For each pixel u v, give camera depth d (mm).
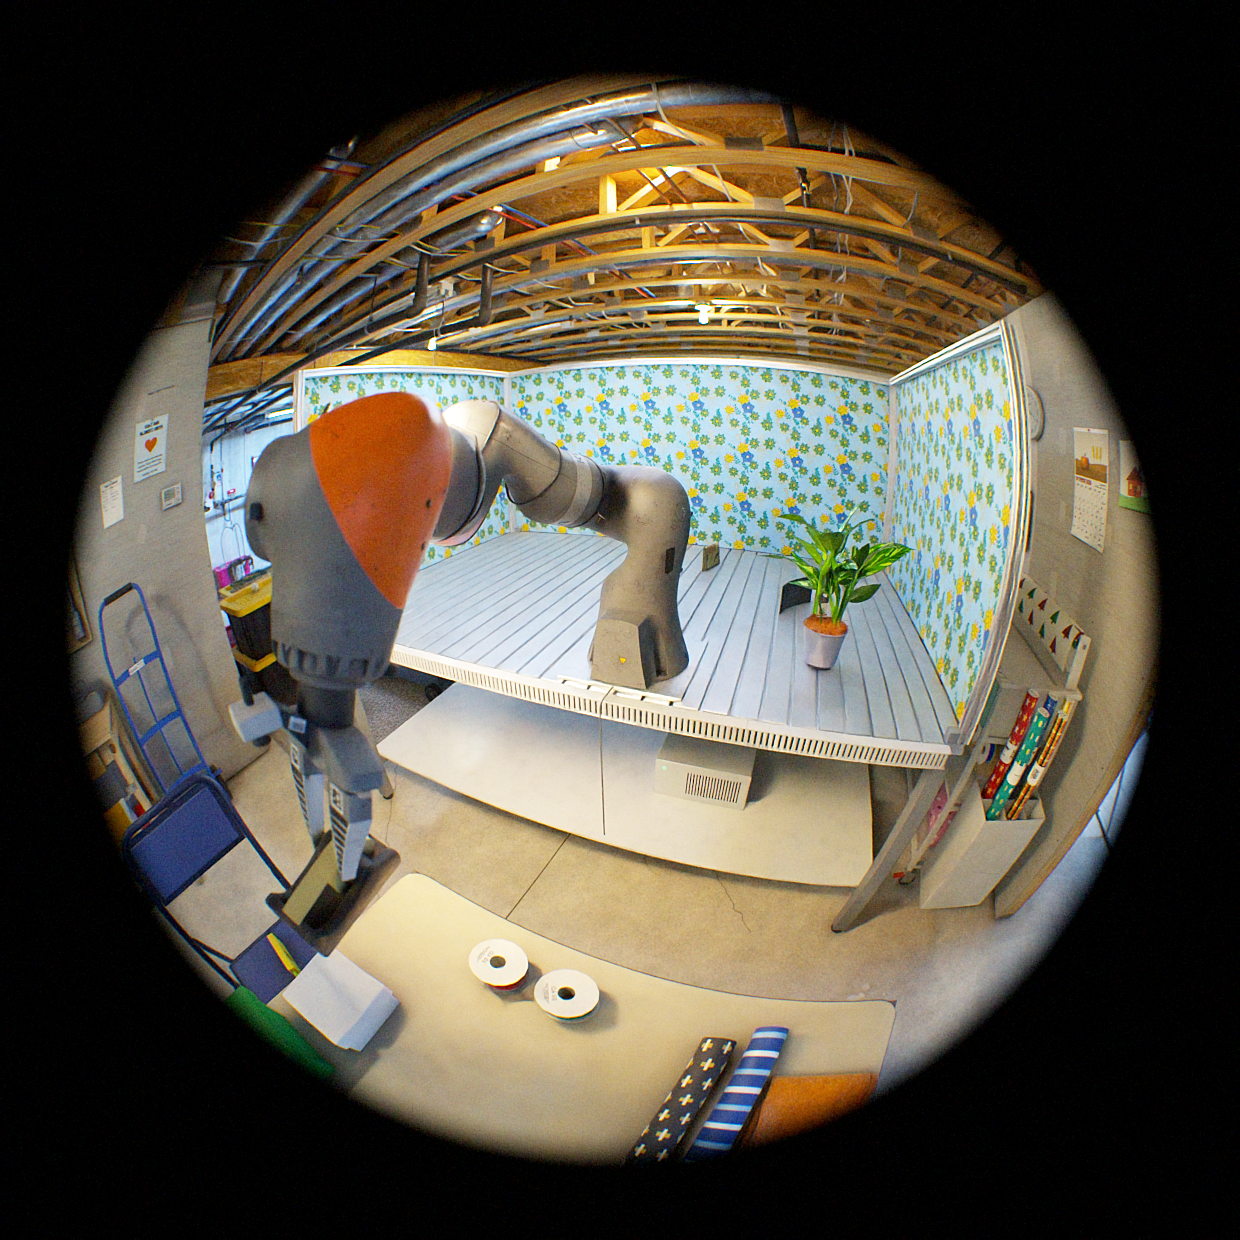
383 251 1163
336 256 1040
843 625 1011
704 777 1374
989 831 755
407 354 3239
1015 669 856
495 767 1590
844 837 1198
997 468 620
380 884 311
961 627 848
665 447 1989
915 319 2191
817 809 1335
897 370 3447
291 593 230
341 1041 232
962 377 717
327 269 1135
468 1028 368
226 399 2012
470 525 579
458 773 1547
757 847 1219
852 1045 278
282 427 4636
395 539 256
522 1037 369
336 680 253
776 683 991
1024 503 502
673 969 1029
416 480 254
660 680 995
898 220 758
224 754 1515
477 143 551
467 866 1401
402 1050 291
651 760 1635
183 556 1230
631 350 4582
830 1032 320
